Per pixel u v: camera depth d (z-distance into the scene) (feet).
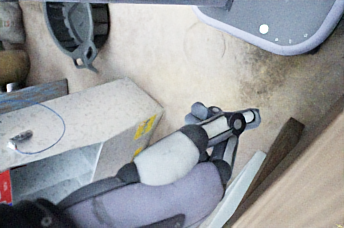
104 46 4.655
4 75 6.265
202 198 0.376
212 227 2.104
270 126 3.214
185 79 3.781
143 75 4.293
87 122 3.338
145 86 4.354
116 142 3.549
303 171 0.426
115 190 0.328
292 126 2.807
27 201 0.293
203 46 3.409
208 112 0.571
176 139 0.391
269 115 3.173
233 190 2.536
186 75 3.745
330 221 0.427
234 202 2.401
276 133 3.197
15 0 0.812
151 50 3.995
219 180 0.402
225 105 3.512
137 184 0.341
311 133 0.456
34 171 3.281
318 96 2.758
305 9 1.888
